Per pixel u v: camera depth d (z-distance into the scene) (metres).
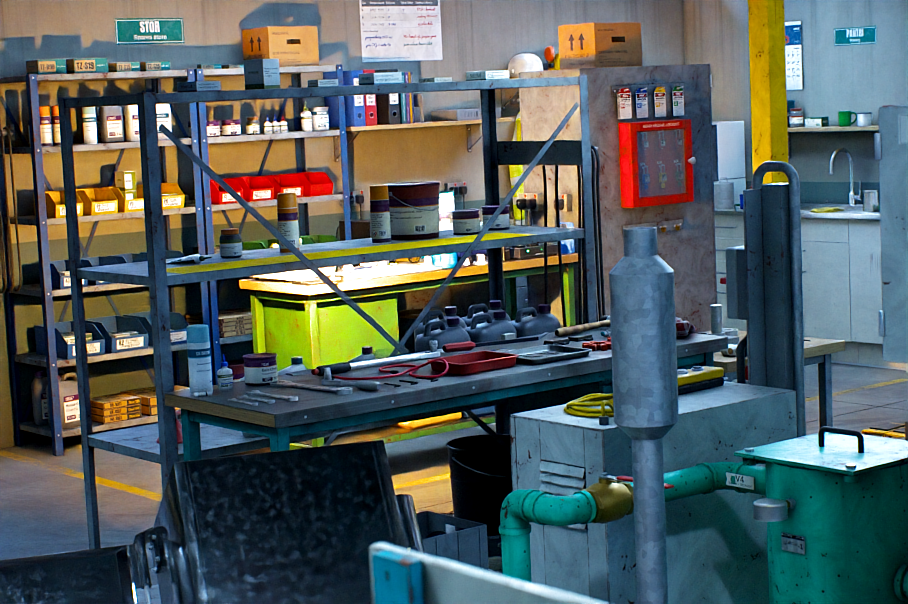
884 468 3.505
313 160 10.546
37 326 9.383
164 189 9.670
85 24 9.595
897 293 2.844
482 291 10.851
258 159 10.312
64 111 5.769
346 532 4.330
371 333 8.125
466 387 5.390
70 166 5.832
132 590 4.631
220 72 9.607
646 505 3.389
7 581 4.534
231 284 10.249
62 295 9.603
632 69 8.915
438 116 10.969
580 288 6.667
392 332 8.198
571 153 6.575
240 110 10.219
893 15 11.016
